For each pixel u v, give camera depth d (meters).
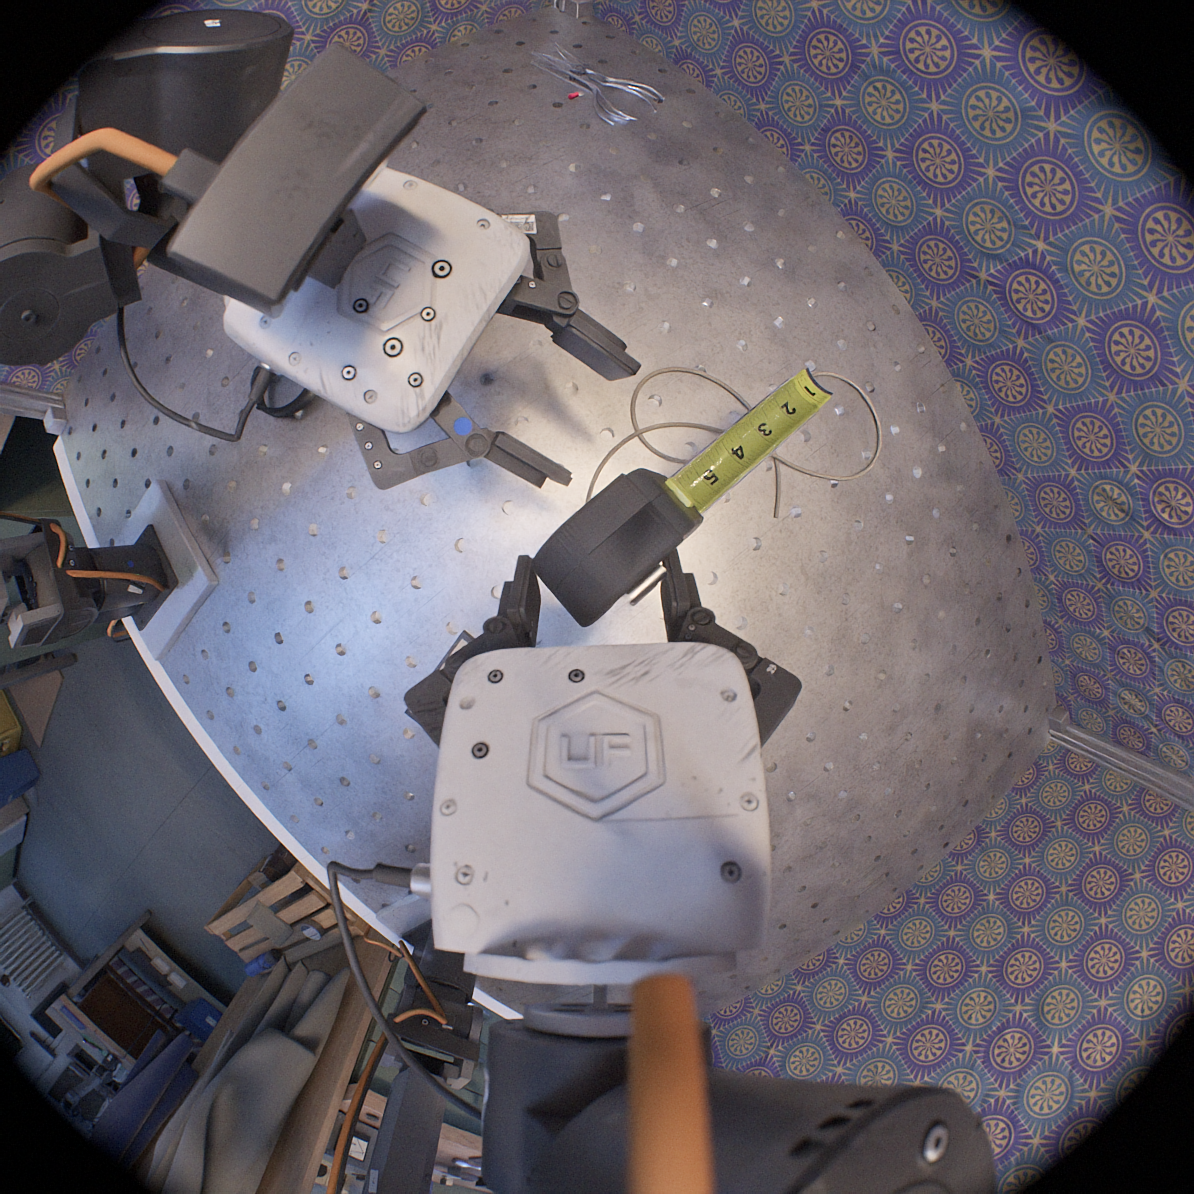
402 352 0.139
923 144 0.182
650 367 0.348
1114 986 0.133
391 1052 0.232
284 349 0.124
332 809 0.400
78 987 0.678
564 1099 0.053
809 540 0.377
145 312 0.300
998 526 0.384
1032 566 0.388
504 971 0.073
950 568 0.388
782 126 0.276
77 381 0.303
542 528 0.366
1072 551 0.313
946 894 0.407
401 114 0.059
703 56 0.249
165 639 0.348
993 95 0.097
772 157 0.310
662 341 0.345
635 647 0.144
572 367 0.346
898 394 0.358
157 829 1.252
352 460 0.349
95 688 1.145
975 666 0.409
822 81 0.196
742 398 0.351
